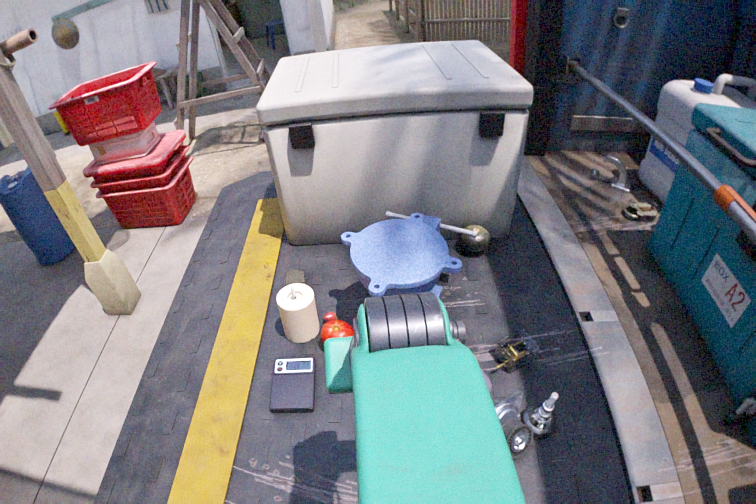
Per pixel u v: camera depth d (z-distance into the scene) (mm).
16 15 4284
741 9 546
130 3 4085
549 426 562
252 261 1059
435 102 723
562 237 862
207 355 884
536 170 1071
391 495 146
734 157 409
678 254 637
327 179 909
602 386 594
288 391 752
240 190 1383
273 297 959
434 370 192
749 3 509
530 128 1070
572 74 913
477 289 826
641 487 463
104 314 2247
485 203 856
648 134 967
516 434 547
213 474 681
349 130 811
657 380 558
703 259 556
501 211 859
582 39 853
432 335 218
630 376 584
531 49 935
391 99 741
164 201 2563
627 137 1003
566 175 1024
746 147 399
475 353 720
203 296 1043
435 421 168
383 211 938
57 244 2714
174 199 2575
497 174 797
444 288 851
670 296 658
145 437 799
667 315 632
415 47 928
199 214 2741
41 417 1825
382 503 144
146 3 3985
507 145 744
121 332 2109
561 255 825
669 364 567
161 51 4497
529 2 864
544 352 678
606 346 641
